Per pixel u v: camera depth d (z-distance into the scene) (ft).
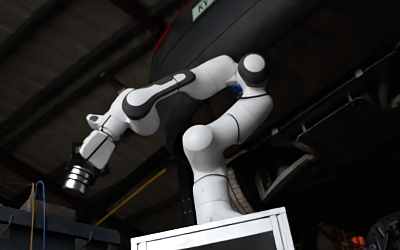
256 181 9.966
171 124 8.452
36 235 3.734
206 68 4.768
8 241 3.530
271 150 9.770
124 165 27.563
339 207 11.979
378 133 8.498
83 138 25.267
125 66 21.160
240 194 9.152
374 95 8.116
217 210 4.199
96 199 29.475
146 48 20.346
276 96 7.750
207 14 7.499
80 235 3.947
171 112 8.317
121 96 4.820
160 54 8.705
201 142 4.312
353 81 7.295
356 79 7.255
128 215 32.353
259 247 4.076
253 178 10.082
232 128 4.573
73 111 23.423
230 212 4.183
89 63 19.992
